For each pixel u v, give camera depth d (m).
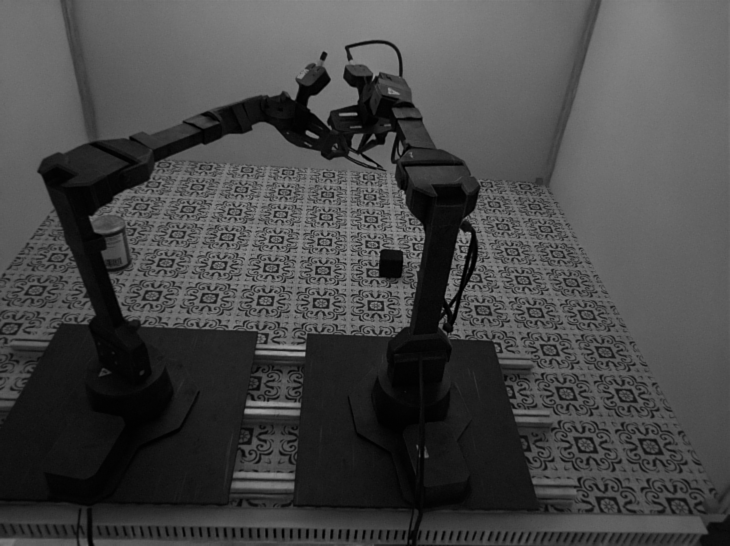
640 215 1.332
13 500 0.875
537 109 1.777
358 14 1.603
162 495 0.898
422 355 0.986
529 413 1.098
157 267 1.399
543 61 1.694
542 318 1.370
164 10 1.579
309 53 1.658
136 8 1.574
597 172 1.559
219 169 1.807
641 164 1.338
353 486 0.939
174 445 0.971
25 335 1.146
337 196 1.737
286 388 1.136
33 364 1.129
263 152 1.826
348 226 1.613
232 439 0.990
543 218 1.738
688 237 1.149
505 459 1.005
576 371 1.241
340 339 1.204
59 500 0.876
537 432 1.100
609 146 1.498
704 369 1.081
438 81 1.717
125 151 0.813
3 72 1.292
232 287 1.364
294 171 1.838
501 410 1.090
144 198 1.638
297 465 0.961
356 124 1.148
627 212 1.391
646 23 1.346
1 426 0.971
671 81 1.234
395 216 1.676
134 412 0.966
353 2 1.584
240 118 0.957
